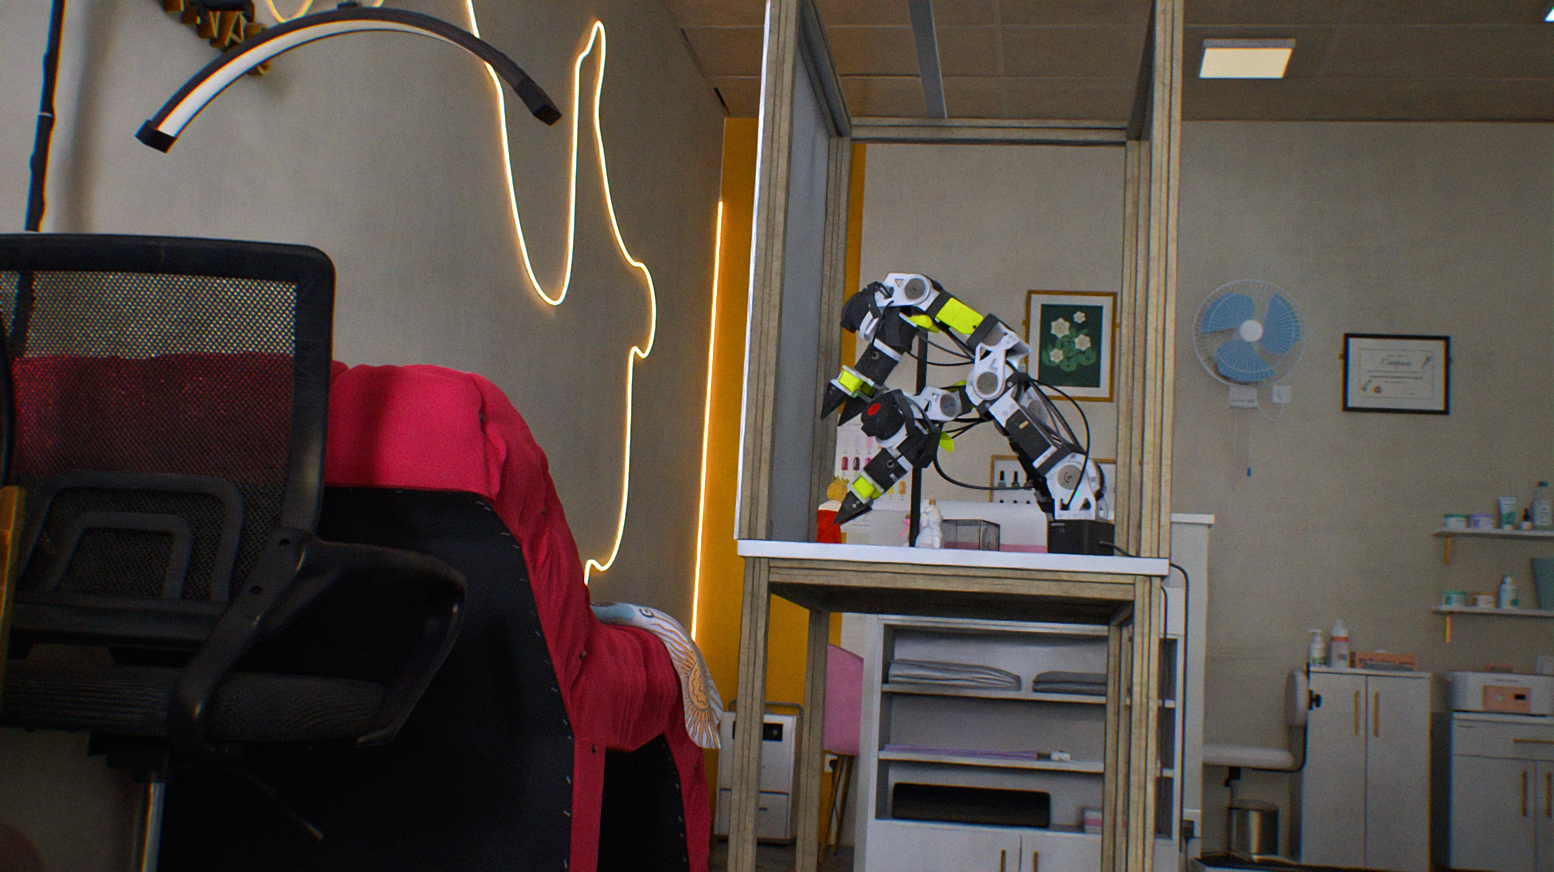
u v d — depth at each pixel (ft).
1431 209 24.008
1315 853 21.922
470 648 8.677
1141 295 11.056
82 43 9.125
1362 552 23.496
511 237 16.181
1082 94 23.922
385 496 7.655
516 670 8.758
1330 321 23.995
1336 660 22.447
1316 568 23.555
